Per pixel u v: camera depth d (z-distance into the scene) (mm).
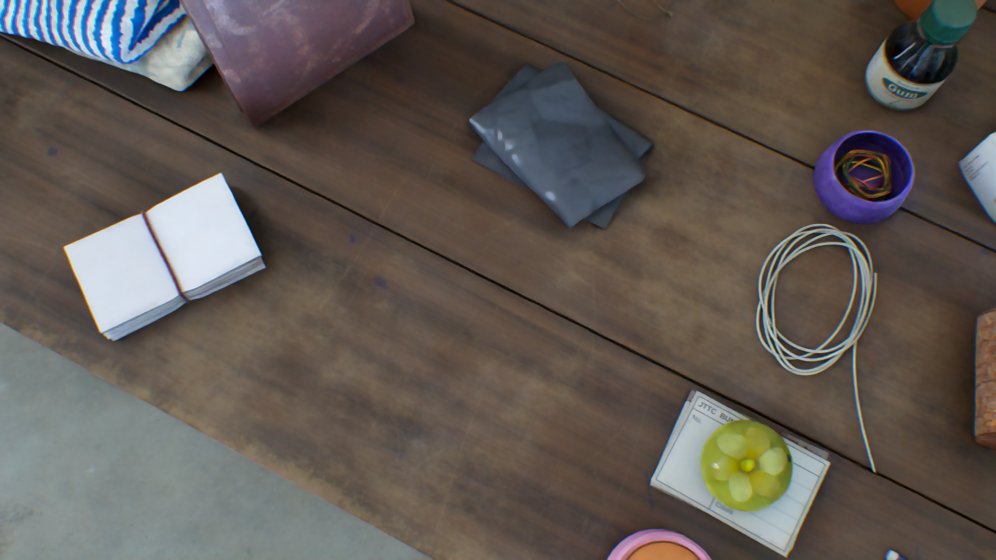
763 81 801
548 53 808
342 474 707
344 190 772
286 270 752
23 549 1423
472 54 808
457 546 692
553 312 748
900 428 717
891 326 740
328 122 789
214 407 721
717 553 691
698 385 727
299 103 794
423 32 814
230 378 727
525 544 693
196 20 636
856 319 740
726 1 823
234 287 748
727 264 754
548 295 747
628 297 746
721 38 812
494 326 739
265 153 781
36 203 768
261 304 744
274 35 703
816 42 812
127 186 773
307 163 779
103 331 710
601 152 753
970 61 807
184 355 732
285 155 781
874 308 744
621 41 811
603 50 809
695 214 766
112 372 729
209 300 745
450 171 777
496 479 706
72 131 787
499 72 803
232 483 1452
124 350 734
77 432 1473
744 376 728
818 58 807
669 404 722
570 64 805
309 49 746
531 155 753
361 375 728
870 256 756
